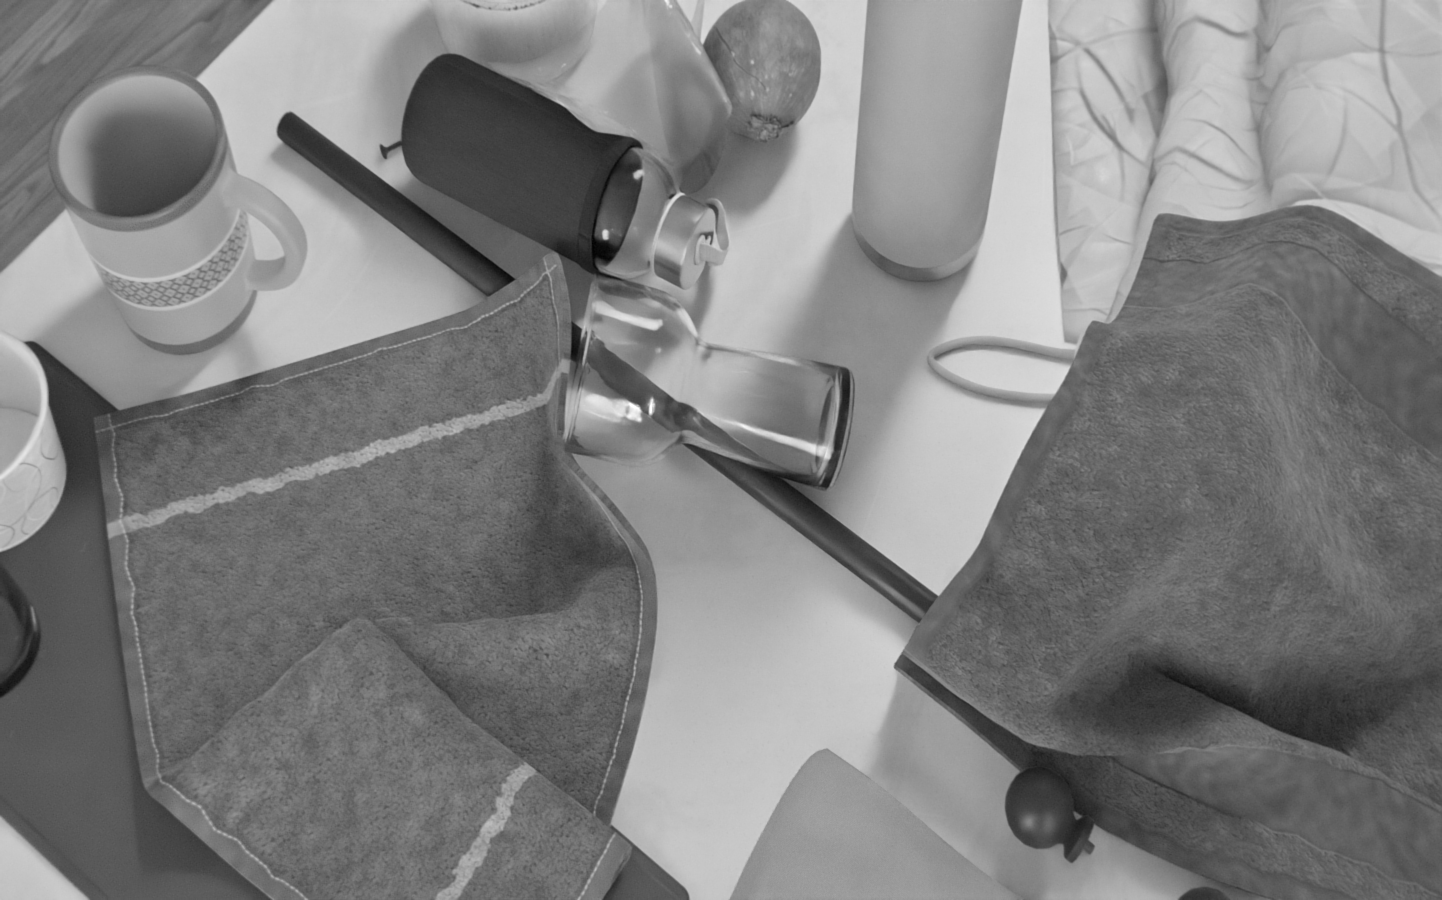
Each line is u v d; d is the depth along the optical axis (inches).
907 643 36.93
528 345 40.55
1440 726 36.78
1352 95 38.87
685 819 36.03
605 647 37.00
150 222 37.21
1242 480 34.15
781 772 36.47
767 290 41.74
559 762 36.34
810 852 35.39
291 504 39.00
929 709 37.09
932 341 41.11
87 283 41.78
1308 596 35.27
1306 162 38.71
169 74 38.86
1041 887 35.44
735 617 38.01
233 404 40.15
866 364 40.83
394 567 38.35
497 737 36.56
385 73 44.59
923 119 37.54
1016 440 39.94
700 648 37.69
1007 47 36.86
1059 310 41.48
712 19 45.40
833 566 38.55
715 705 37.12
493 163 40.49
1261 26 42.65
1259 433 34.63
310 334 41.18
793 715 37.02
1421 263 37.81
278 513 38.88
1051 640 34.94
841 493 39.34
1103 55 44.57
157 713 36.81
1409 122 38.73
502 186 40.55
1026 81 44.49
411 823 35.29
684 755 36.63
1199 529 33.88
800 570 38.50
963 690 35.53
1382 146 38.67
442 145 40.89
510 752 35.97
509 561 38.41
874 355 40.94
